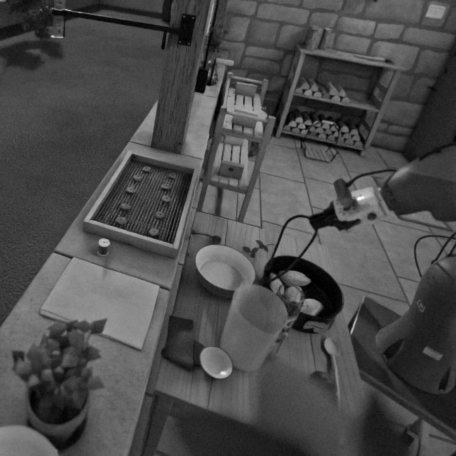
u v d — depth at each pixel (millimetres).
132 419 776
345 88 4081
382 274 2339
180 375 932
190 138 2080
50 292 1056
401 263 2450
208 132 2179
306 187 3244
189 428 143
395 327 1210
